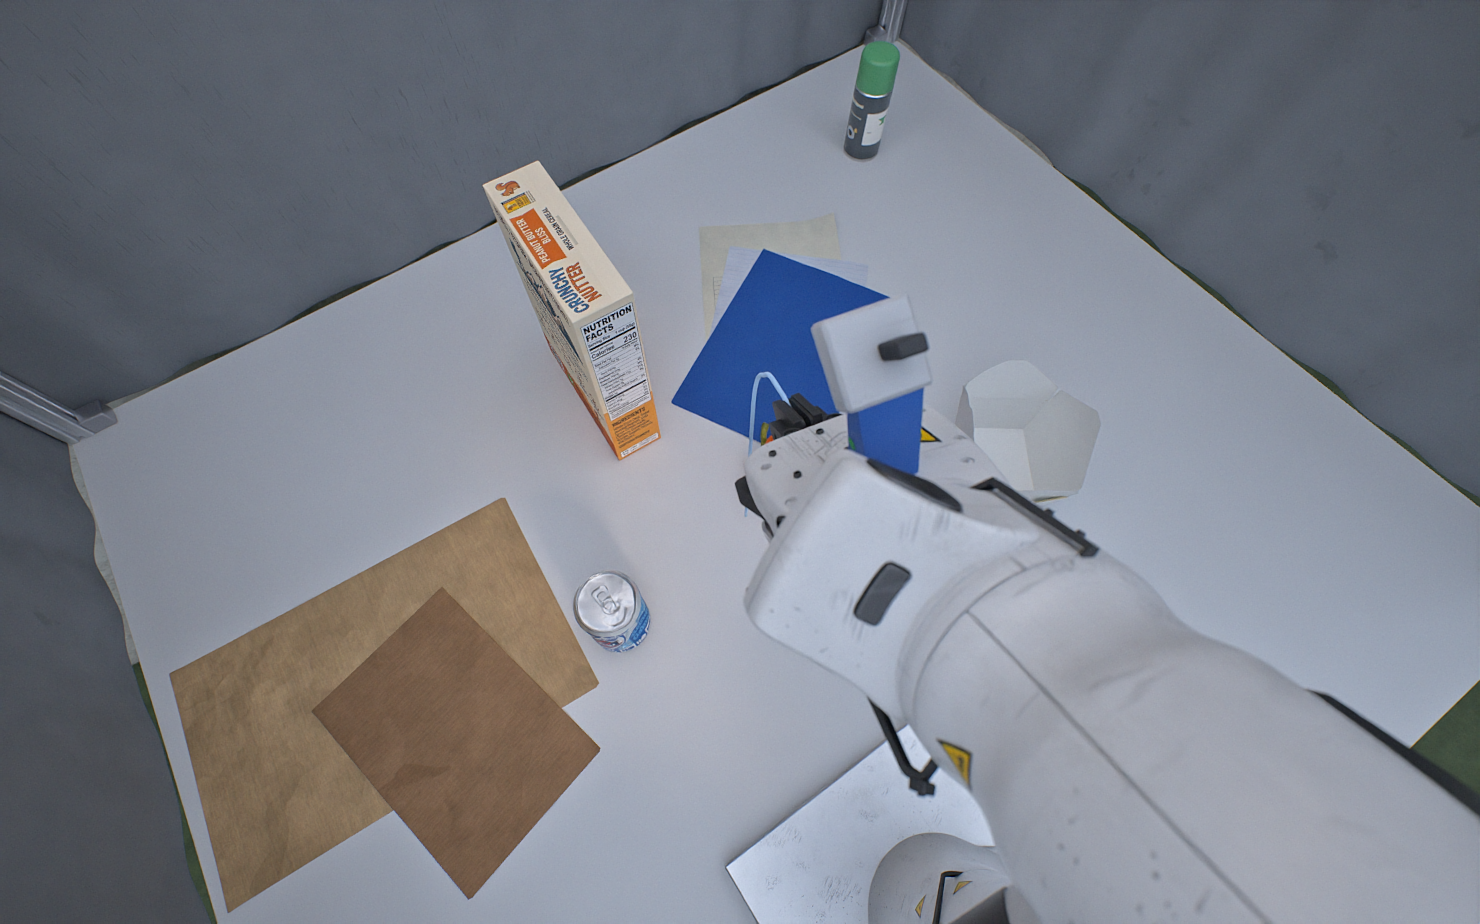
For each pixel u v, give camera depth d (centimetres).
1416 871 11.9
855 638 21.8
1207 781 13.9
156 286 85.6
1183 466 88.0
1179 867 13.4
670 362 96.0
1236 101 84.8
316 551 85.3
